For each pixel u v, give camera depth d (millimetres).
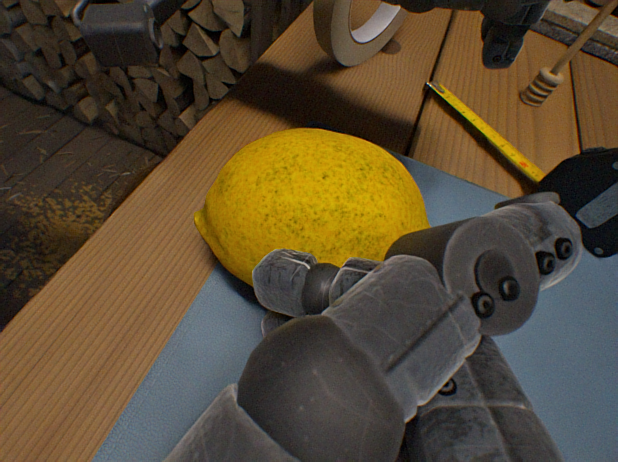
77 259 159
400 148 235
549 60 340
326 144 117
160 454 121
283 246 110
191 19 790
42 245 1031
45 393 129
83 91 1162
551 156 255
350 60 270
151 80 947
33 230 1047
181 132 1072
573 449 142
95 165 1219
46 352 137
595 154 188
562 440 144
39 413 126
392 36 319
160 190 187
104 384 134
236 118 227
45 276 982
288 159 113
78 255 160
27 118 1290
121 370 137
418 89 278
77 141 1266
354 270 80
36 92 1251
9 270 971
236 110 231
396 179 119
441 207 205
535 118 280
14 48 1117
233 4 682
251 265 117
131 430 124
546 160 252
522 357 161
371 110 253
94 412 128
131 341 143
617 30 343
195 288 160
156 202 182
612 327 177
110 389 133
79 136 1280
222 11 700
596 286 190
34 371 132
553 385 156
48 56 1043
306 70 269
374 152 121
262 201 109
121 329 145
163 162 198
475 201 212
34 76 1162
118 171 1220
